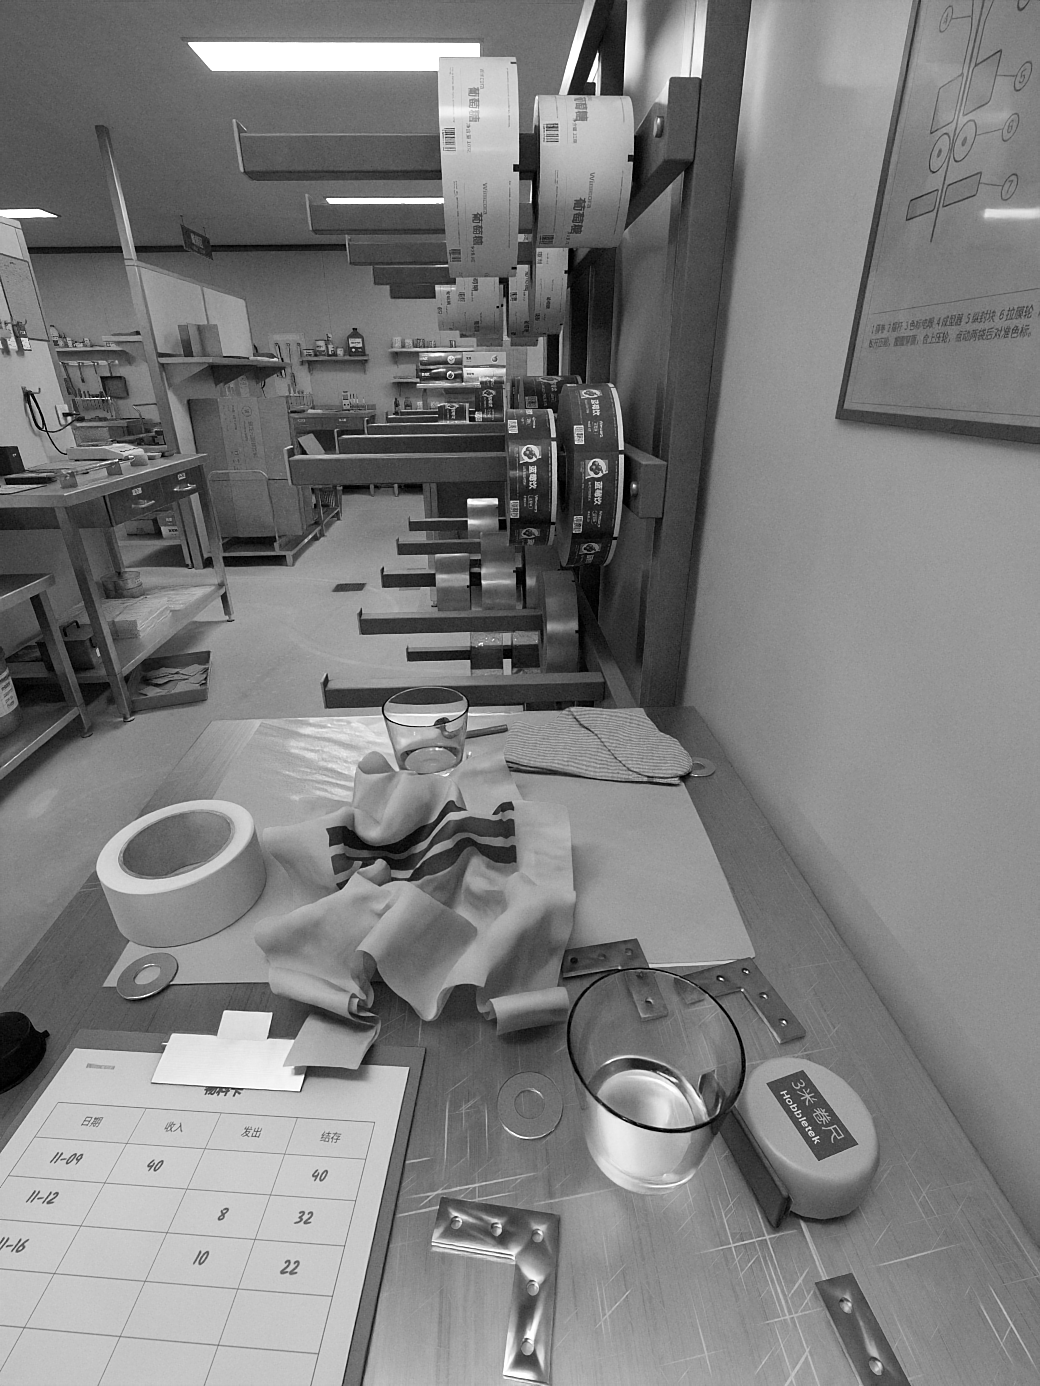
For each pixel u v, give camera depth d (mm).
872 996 425
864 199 436
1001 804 334
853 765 472
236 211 5116
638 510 757
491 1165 336
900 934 421
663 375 935
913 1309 281
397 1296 288
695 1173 332
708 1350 271
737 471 673
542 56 2682
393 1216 314
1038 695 309
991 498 335
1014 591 322
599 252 1063
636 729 720
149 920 454
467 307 1530
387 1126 351
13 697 2111
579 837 574
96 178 4212
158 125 3352
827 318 488
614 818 598
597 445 770
